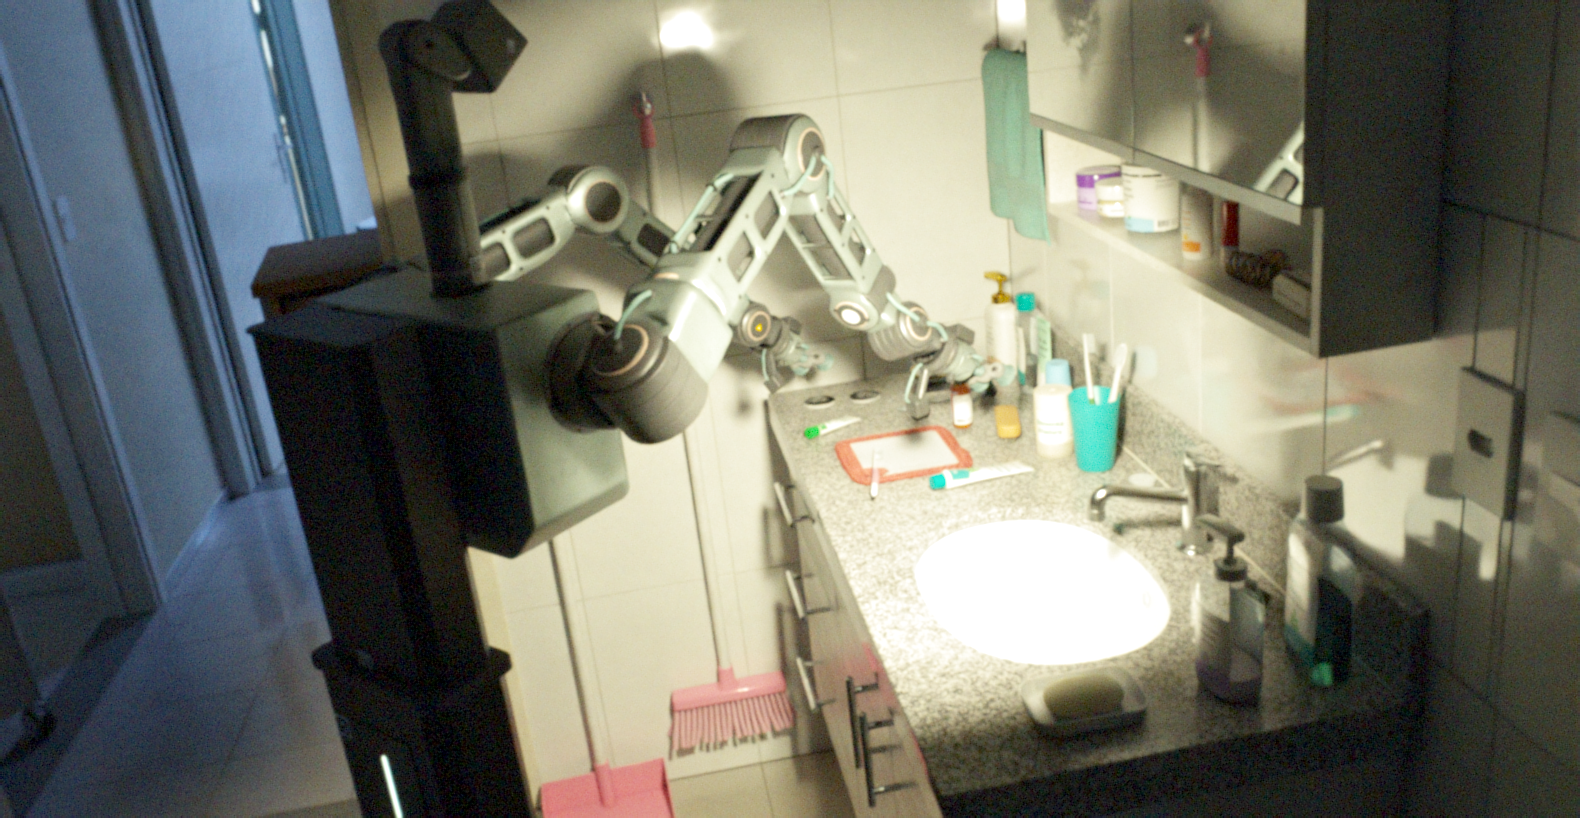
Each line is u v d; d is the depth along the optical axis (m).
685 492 2.466
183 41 4.296
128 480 3.582
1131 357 1.902
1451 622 1.207
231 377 4.397
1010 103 1.992
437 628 1.327
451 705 1.333
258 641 3.425
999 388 2.225
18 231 3.282
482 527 1.382
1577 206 0.963
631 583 2.508
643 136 2.194
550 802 2.593
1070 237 2.081
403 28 1.300
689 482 2.461
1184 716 1.285
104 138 3.804
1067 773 1.222
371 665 1.394
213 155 4.438
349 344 1.214
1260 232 1.433
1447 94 1.092
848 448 2.024
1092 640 1.707
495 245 1.671
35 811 2.788
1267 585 1.508
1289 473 1.477
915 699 1.362
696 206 1.434
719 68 2.224
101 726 3.096
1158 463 1.807
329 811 2.684
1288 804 1.309
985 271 2.428
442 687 1.347
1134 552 1.641
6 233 3.279
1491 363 1.091
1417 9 1.059
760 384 2.423
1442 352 1.156
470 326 1.278
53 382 3.418
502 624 2.478
